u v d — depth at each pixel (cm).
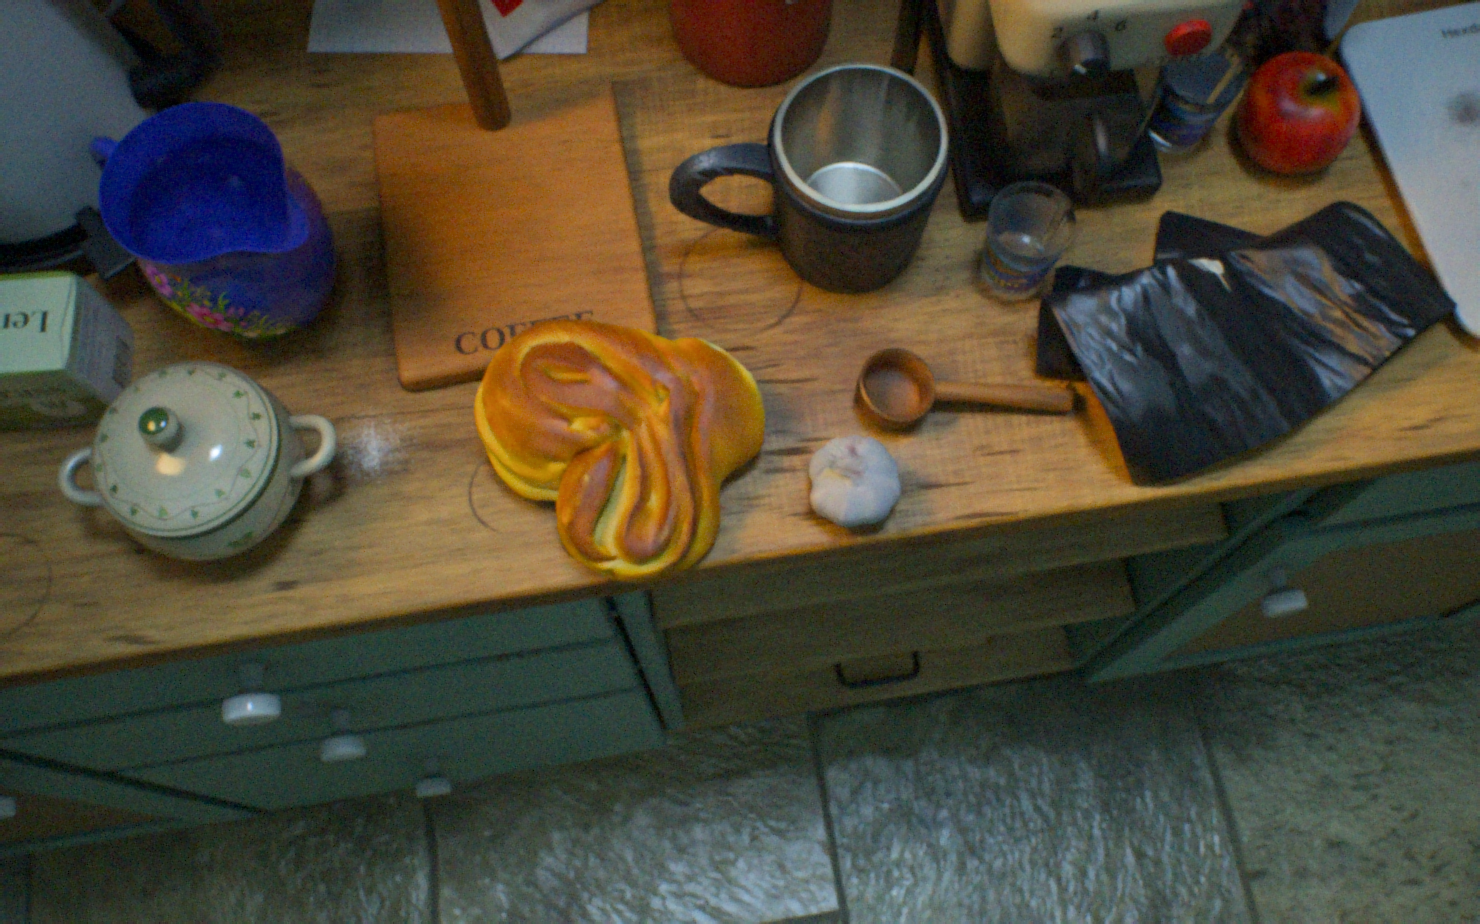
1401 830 151.8
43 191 71.0
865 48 81.7
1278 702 157.0
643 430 67.6
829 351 74.6
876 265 72.4
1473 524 97.6
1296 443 72.5
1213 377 69.3
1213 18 61.8
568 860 151.2
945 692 157.8
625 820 152.7
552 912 149.2
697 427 67.7
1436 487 85.0
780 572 97.9
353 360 74.6
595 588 70.9
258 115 80.3
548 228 75.4
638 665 108.2
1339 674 158.1
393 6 82.9
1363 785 153.6
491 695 100.7
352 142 79.6
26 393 68.6
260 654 77.7
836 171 76.1
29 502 71.7
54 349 67.1
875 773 154.3
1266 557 96.8
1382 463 72.4
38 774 100.8
